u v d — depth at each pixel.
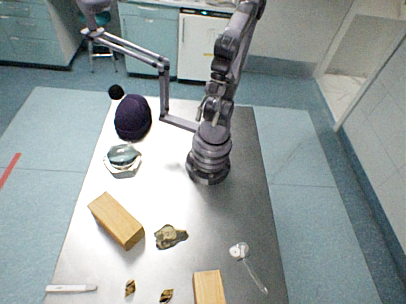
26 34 2.542
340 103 3.182
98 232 0.928
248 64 3.298
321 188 2.307
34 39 2.582
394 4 2.913
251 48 3.131
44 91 2.671
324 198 2.241
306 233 2.008
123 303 0.797
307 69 3.345
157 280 0.851
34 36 2.559
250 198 1.098
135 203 1.019
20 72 2.817
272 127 2.745
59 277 0.821
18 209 1.849
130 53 0.869
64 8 2.675
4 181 1.974
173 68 2.858
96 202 0.906
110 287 0.821
